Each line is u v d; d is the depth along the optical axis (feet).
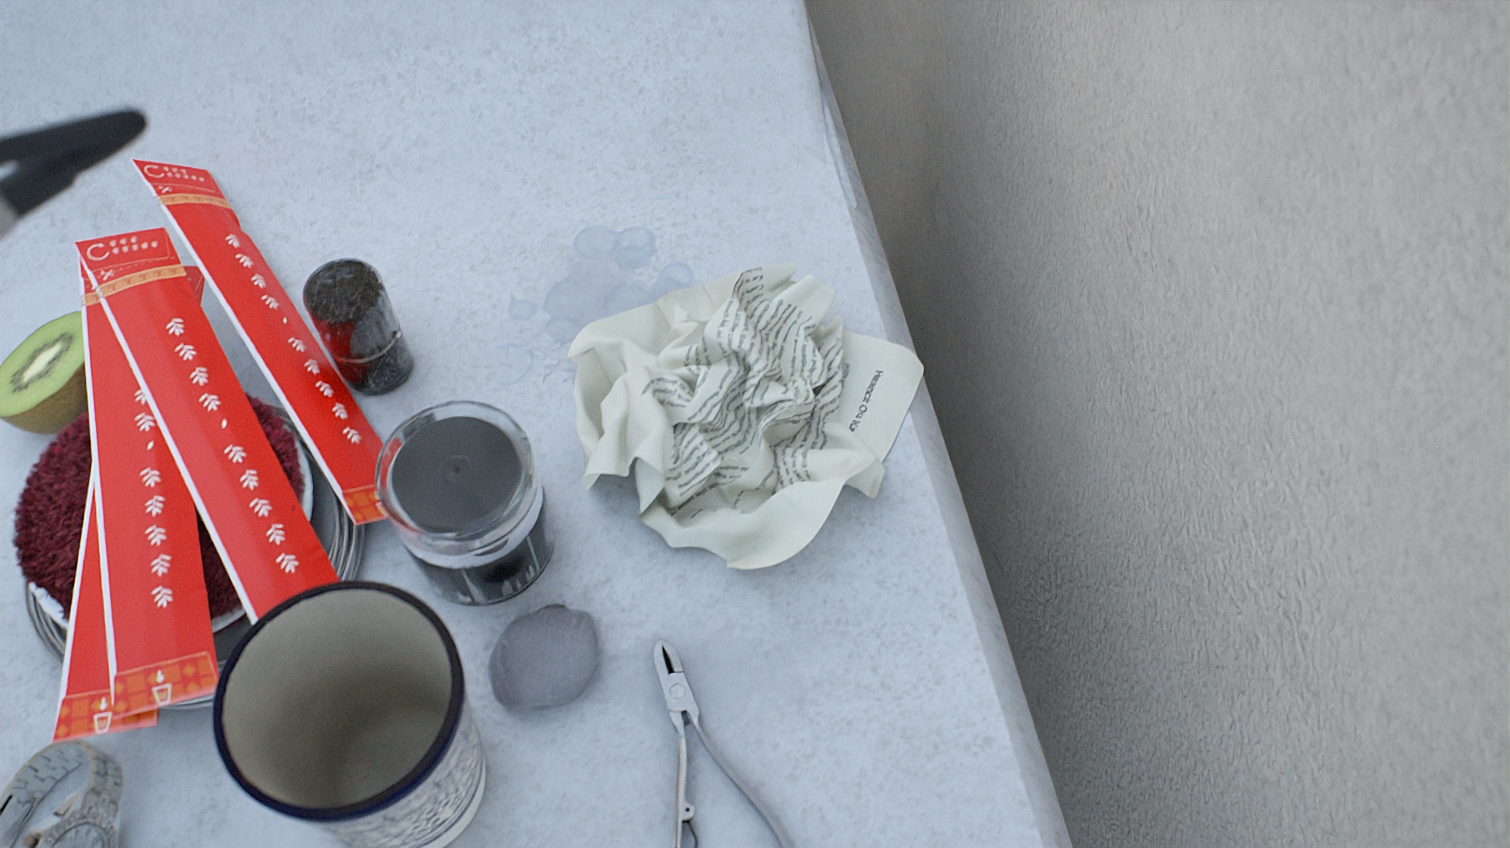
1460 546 1.501
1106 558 2.653
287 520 1.852
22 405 1.932
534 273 2.196
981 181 3.026
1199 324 2.055
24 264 2.199
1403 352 1.543
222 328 2.145
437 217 2.250
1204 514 2.160
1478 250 1.381
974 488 3.572
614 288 2.180
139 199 2.234
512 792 1.775
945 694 1.839
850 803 1.766
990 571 3.561
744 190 2.281
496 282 2.187
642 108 2.317
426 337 2.134
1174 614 2.359
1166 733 2.500
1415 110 1.442
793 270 2.053
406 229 2.240
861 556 1.942
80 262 2.020
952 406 3.649
